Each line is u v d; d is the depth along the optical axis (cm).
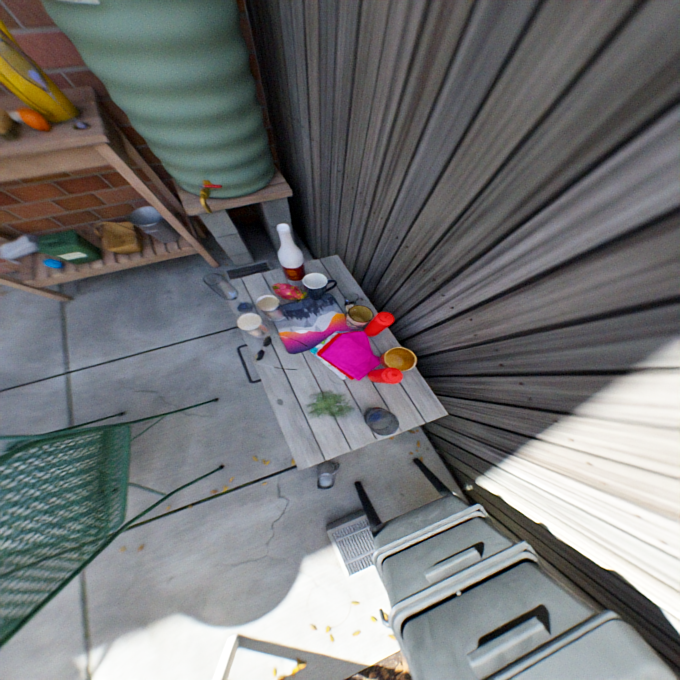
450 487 99.1
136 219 111.2
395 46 34.2
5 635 33.4
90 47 51.1
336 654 78.5
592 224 24.0
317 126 67.2
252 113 71.8
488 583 43.9
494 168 30.0
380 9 33.9
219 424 107.4
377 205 58.5
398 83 36.7
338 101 52.5
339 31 42.5
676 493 28.7
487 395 54.3
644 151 19.1
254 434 106.0
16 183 97.9
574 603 36.7
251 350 66.3
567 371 35.2
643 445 29.5
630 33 17.3
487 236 35.3
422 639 38.5
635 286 23.3
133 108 62.2
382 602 84.0
